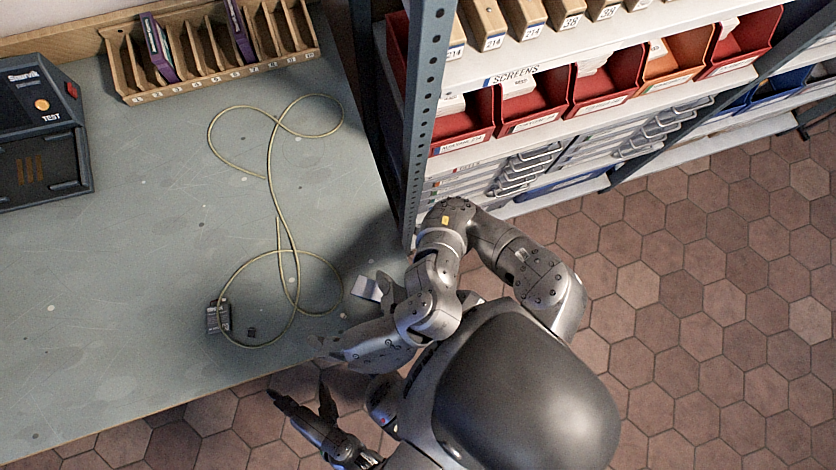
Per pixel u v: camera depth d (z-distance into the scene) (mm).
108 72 818
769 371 1659
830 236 1793
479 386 336
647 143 1235
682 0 654
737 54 1012
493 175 1130
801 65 1035
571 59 639
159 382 705
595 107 933
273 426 1528
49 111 744
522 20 594
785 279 1743
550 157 1076
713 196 1806
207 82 810
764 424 1616
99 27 770
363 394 1566
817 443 1611
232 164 788
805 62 1023
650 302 1694
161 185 776
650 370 1637
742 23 992
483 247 631
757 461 1586
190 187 778
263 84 829
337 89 834
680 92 986
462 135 868
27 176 748
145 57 820
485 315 556
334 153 806
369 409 928
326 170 798
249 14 837
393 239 776
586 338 1651
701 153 1735
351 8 910
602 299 1687
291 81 833
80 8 763
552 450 318
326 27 863
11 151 756
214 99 817
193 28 824
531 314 551
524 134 944
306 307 742
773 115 1751
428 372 546
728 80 1000
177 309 731
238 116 812
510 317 367
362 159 806
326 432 805
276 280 750
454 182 1087
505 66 614
